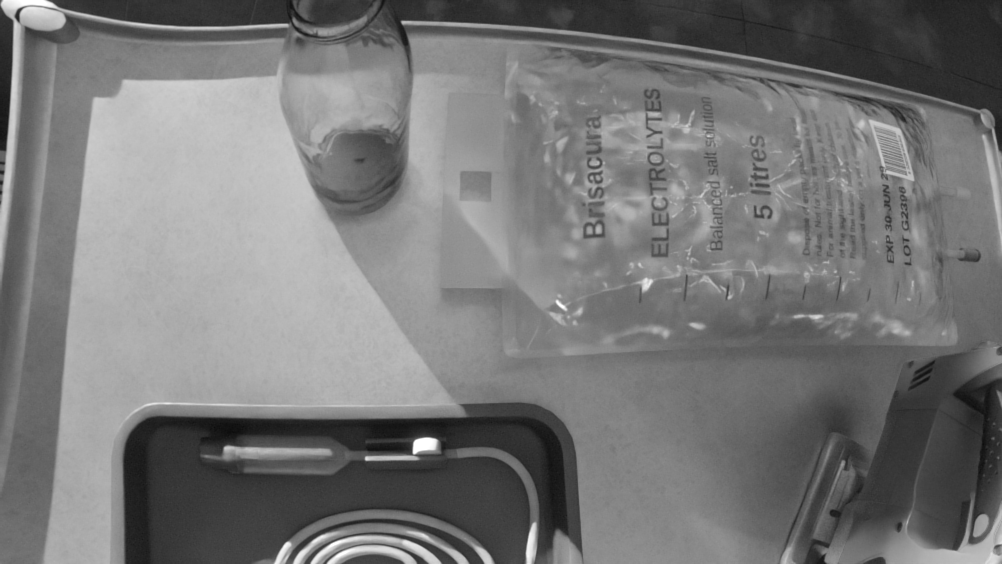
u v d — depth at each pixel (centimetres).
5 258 32.2
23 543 31.5
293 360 40.5
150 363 35.8
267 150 41.2
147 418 32.7
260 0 118.5
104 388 34.2
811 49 173.5
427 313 44.7
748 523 51.7
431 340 44.6
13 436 32.0
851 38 180.2
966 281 64.3
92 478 33.2
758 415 53.3
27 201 33.5
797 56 171.2
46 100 34.8
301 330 41.0
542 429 44.7
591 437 48.0
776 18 170.7
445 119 46.8
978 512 38.9
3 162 96.2
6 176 32.7
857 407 57.0
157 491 34.5
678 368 51.2
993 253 66.5
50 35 34.9
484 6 139.9
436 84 46.9
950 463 45.3
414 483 42.4
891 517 44.1
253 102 40.9
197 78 39.1
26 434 32.2
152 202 37.0
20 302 32.8
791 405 54.5
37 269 33.5
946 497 44.7
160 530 34.2
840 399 56.4
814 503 53.1
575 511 43.3
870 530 45.4
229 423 37.2
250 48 41.0
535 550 44.8
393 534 41.2
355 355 42.4
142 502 33.2
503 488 44.7
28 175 33.7
